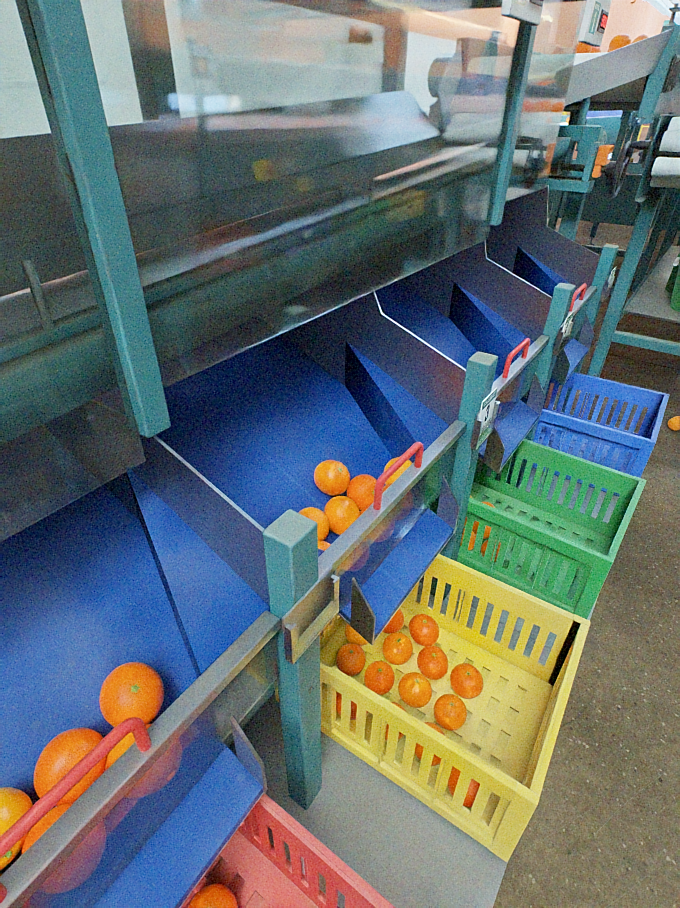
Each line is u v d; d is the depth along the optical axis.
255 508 0.715
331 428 0.871
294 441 0.821
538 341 1.101
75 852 0.401
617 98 1.747
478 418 0.788
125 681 0.482
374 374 0.874
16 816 0.402
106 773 0.384
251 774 0.516
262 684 0.566
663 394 1.422
